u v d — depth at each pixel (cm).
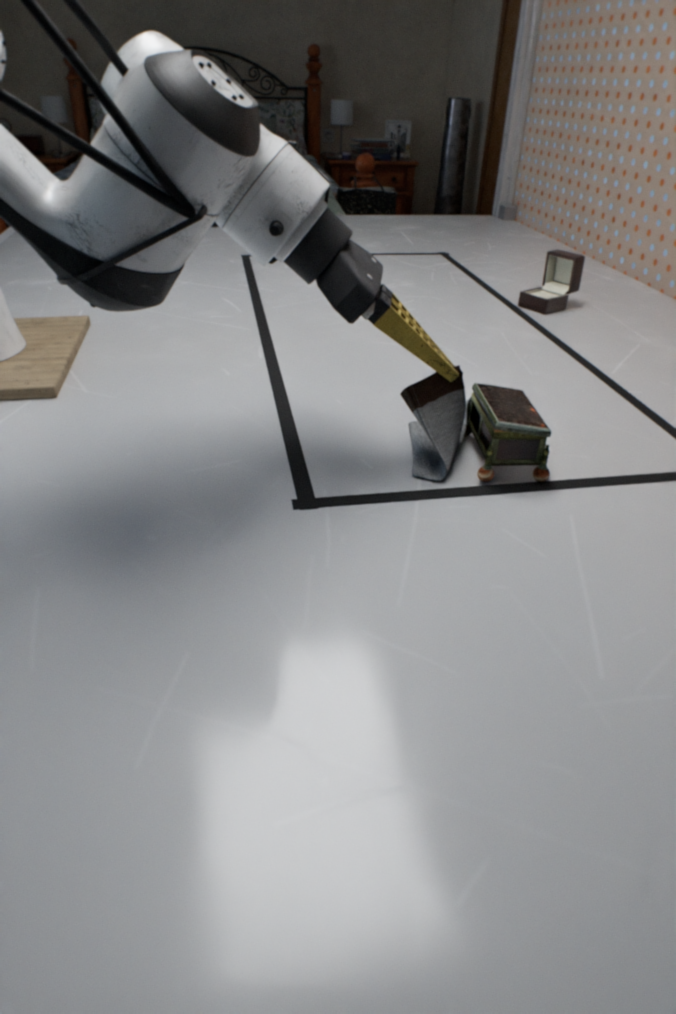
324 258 54.4
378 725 38.9
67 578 49.3
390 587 49.4
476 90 408.6
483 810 34.5
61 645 43.6
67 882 30.8
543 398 79.3
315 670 42.4
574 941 29.2
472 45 410.2
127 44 46.8
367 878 31.4
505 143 174.1
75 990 27.1
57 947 28.4
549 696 41.0
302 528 55.5
